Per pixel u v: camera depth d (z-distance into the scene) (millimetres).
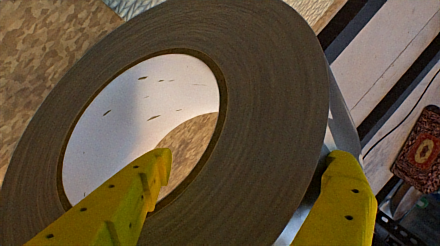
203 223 110
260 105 123
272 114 118
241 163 114
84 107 173
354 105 579
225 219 107
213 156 121
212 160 120
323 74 117
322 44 409
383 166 855
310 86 117
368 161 767
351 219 83
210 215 110
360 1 411
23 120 233
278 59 130
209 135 359
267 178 107
